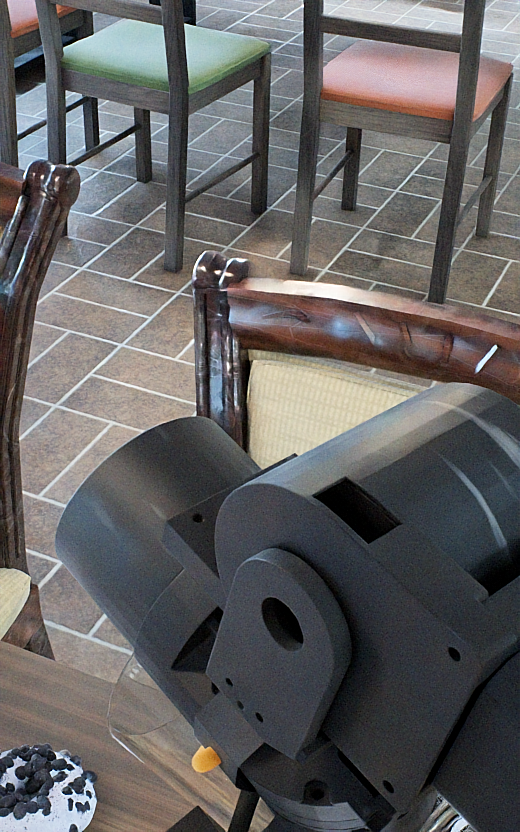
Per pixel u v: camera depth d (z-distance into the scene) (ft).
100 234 10.126
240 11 15.513
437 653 0.734
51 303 9.141
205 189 9.605
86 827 2.448
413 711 0.777
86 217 10.389
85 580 1.101
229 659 0.896
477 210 10.710
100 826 2.451
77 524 1.085
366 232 10.287
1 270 3.931
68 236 10.080
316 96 8.855
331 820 1.024
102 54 9.273
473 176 11.331
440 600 0.730
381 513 0.785
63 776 2.422
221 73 9.146
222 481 1.071
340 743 0.863
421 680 0.757
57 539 1.113
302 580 0.784
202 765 1.003
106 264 9.685
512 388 3.097
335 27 8.465
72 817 2.371
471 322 3.113
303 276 9.603
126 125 12.167
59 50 9.236
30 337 4.102
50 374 8.326
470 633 0.716
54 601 6.480
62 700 2.723
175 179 9.183
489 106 9.106
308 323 3.264
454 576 0.746
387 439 0.837
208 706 0.994
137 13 8.607
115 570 1.059
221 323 3.343
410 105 8.652
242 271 3.333
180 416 7.947
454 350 3.136
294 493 0.786
